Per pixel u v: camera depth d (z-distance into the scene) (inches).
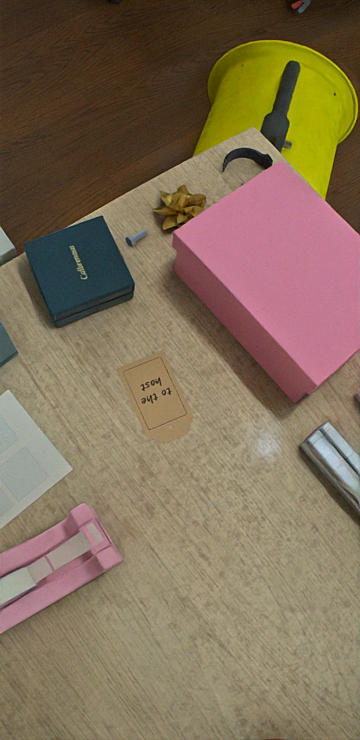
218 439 22.76
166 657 20.23
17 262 24.46
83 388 23.02
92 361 23.37
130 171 60.49
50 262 22.99
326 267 21.76
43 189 59.21
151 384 23.22
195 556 21.39
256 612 20.90
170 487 22.10
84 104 63.02
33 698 19.45
